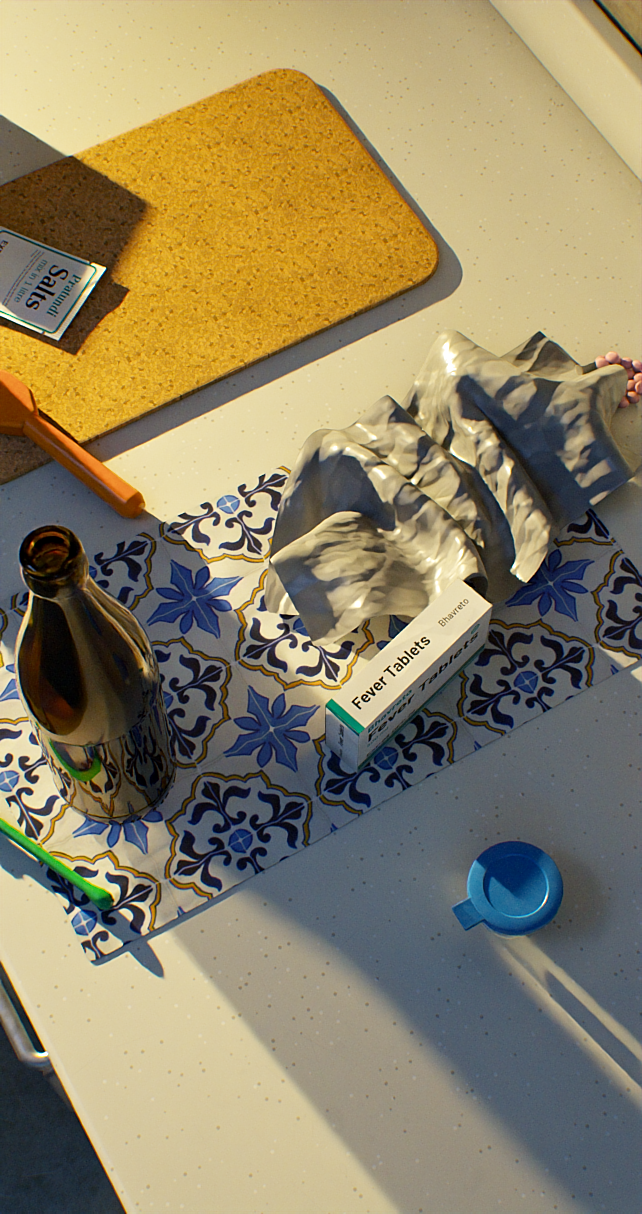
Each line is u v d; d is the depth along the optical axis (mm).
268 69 1169
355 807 930
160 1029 877
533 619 982
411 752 945
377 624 980
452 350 1019
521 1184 844
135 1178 845
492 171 1130
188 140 1135
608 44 1087
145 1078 866
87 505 1015
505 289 1087
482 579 957
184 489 1020
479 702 958
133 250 1094
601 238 1105
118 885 910
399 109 1153
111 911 904
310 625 951
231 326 1068
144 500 1006
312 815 928
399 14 1192
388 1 1197
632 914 905
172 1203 840
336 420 1043
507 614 983
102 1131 855
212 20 1189
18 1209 1691
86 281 1076
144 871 914
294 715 954
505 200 1119
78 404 1042
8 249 1087
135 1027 878
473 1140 853
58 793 933
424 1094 863
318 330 1067
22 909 905
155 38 1181
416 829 926
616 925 903
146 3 1196
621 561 999
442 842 923
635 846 922
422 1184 844
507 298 1084
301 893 910
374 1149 851
